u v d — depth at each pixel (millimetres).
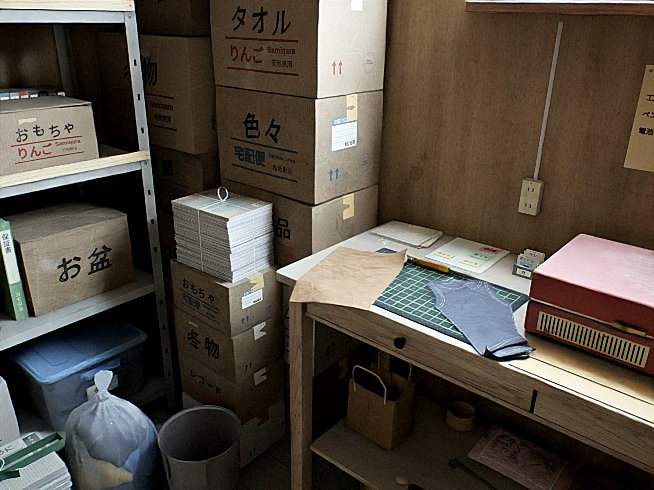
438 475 1596
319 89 1499
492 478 1589
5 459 1512
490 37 1499
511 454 1614
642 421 954
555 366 1096
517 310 1308
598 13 1257
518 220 1593
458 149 1653
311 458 1731
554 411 1102
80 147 1680
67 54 1928
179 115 1799
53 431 1844
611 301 1068
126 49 1888
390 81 1739
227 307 1635
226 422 1748
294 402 1631
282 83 1565
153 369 2174
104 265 1808
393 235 1712
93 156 1719
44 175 1523
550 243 1550
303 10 1446
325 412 1956
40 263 1646
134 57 1645
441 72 1619
